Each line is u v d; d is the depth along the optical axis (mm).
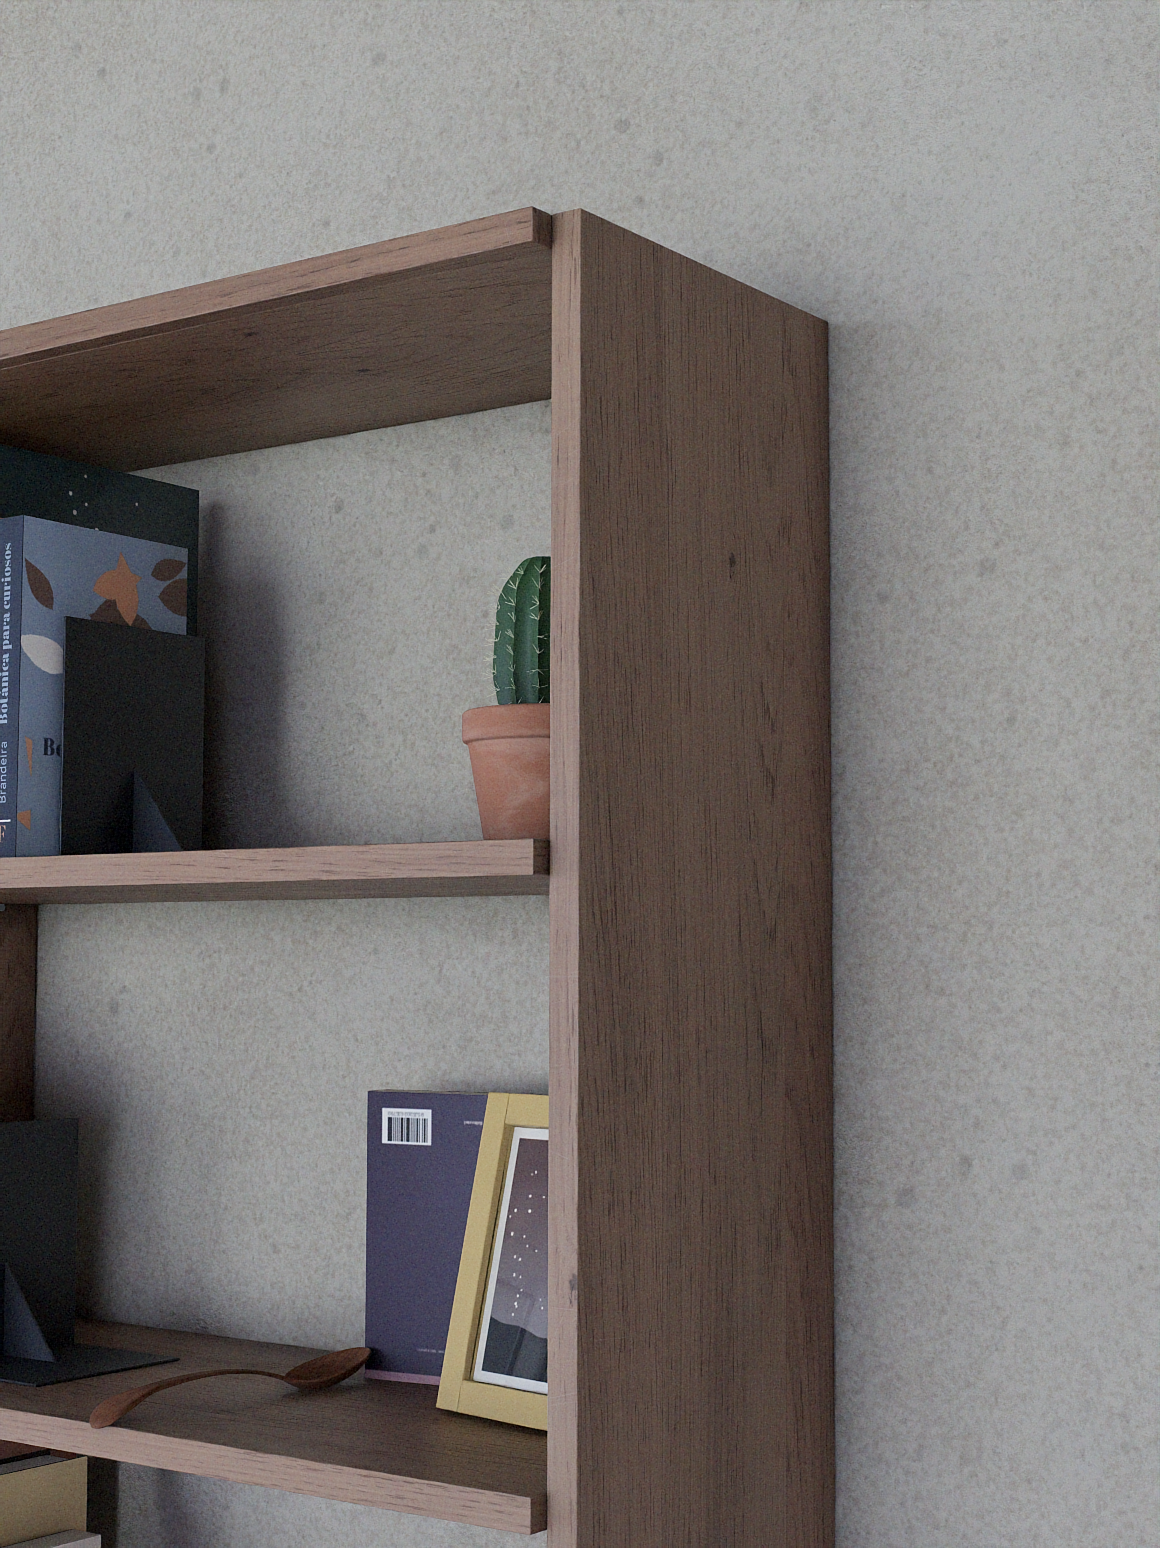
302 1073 1553
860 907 1317
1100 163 1262
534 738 1223
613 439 1165
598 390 1156
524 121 1499
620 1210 1139
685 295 1226
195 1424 1272
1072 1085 1235
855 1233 1304
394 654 1532
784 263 1376
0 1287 1485
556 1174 1118
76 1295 1665
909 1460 1275
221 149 1659
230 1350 1516
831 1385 1300
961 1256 1266
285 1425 1270
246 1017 1586
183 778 1486
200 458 1643
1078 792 1245
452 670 1502
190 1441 1230
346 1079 1530
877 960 1308
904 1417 1279
